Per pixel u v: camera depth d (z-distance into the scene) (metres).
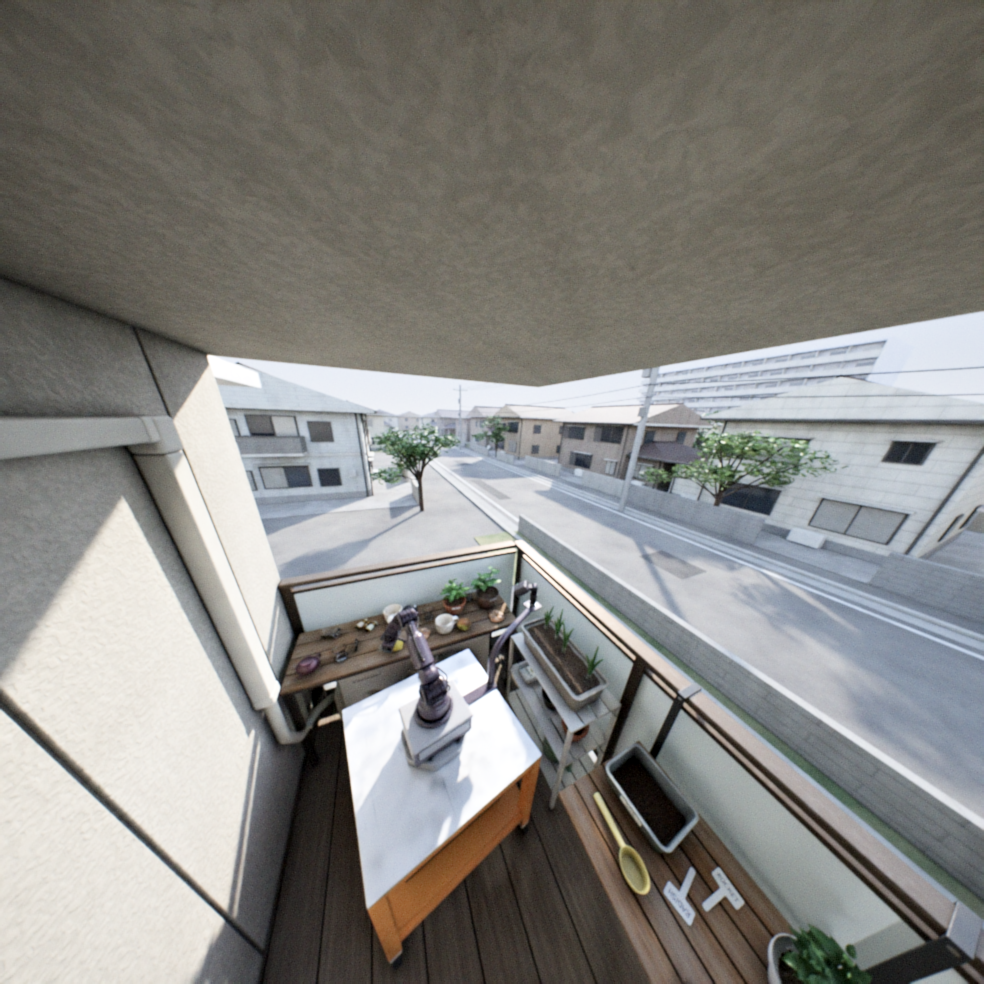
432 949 0.886
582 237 0.292
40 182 0.245
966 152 0.191
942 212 0.242
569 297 0.433
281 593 1.327
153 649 0.615
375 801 0.815
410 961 0.866
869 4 0.126
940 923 0.461
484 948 0.891
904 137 0.182
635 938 0.609
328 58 0.153
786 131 0.181
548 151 0.201
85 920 0.437
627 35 0.139
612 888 0.674
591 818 0.792
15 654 0.395
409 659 1.405
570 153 0.201
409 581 1.620
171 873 0.592
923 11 0.128
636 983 0.844
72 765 0.448
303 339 0.735
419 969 0.854
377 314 0.535
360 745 0.952
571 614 1.386
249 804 0.889
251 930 0.824
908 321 0.477
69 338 0.520
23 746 0.392
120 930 0.483
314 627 1.481
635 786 0.849
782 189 0.225
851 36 0.137
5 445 0.365
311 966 0.852
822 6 0.128
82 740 0.462
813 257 0.312
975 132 0.178
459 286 0.410
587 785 0.864
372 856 0.713
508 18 0.135
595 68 0.153
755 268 0.337
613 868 0.704
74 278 0.429
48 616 0.438
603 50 0.145
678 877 0.694
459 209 0.259
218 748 0.780
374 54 0.150
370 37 0.144
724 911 0.647
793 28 0.135
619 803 0.825
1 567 0.392
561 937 0.915
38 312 0.475
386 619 1.502
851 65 0.148
